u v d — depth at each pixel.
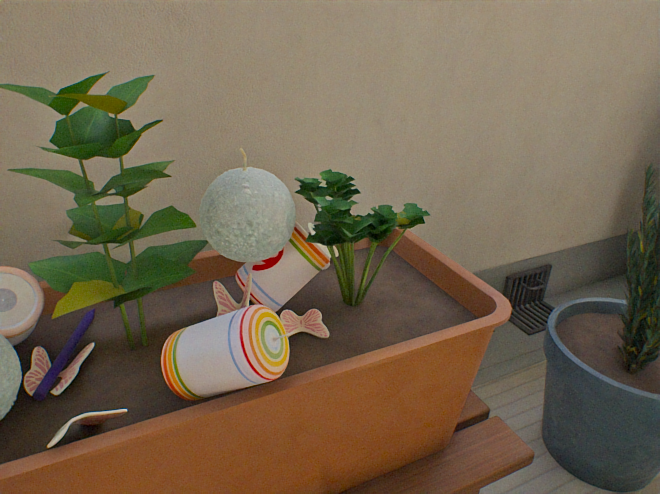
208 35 0.597
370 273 0.527
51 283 0.365
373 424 0.420
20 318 0.356
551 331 0.691
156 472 0.332
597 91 0.936
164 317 0.452
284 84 0.664
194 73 0.609
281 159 0.710
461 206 0.909
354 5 0.660
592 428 0.655
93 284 0.377
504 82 0.828
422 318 0.455
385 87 0.734
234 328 0.315
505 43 0.795
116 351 0.407
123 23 0.554
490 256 1.006
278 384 0.339
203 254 0.505
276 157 0.705
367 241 0.583
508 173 0.926
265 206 0.377
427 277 0.526
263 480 0.391
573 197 1.042
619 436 0.636
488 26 0.767
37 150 0.570
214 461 0.353
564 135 0.948
